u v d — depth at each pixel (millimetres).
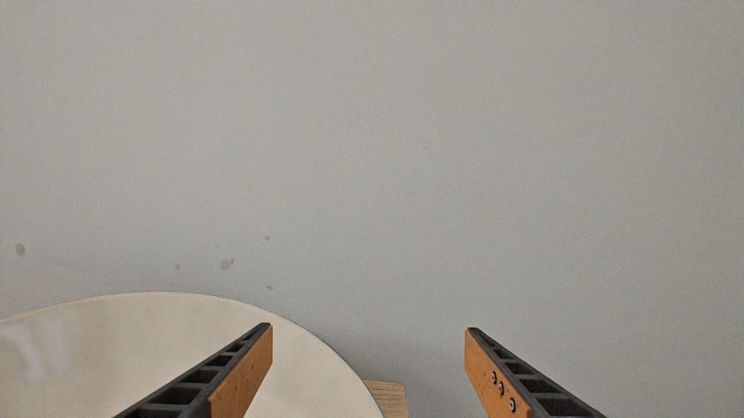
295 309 381
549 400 98
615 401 426
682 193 344
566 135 325
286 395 283
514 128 323
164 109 315
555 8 292
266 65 305
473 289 375
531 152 330
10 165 330
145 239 354
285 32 297
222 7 290
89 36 296
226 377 110
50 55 300
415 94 313
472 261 365
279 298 377
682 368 412
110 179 335
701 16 295
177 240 355
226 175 335
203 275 367
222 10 291
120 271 365
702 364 410
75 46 298
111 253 359
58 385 278
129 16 292
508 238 357
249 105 315
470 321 388
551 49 302
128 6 289
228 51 301
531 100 315
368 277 370
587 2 291
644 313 387
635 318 389
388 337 393
